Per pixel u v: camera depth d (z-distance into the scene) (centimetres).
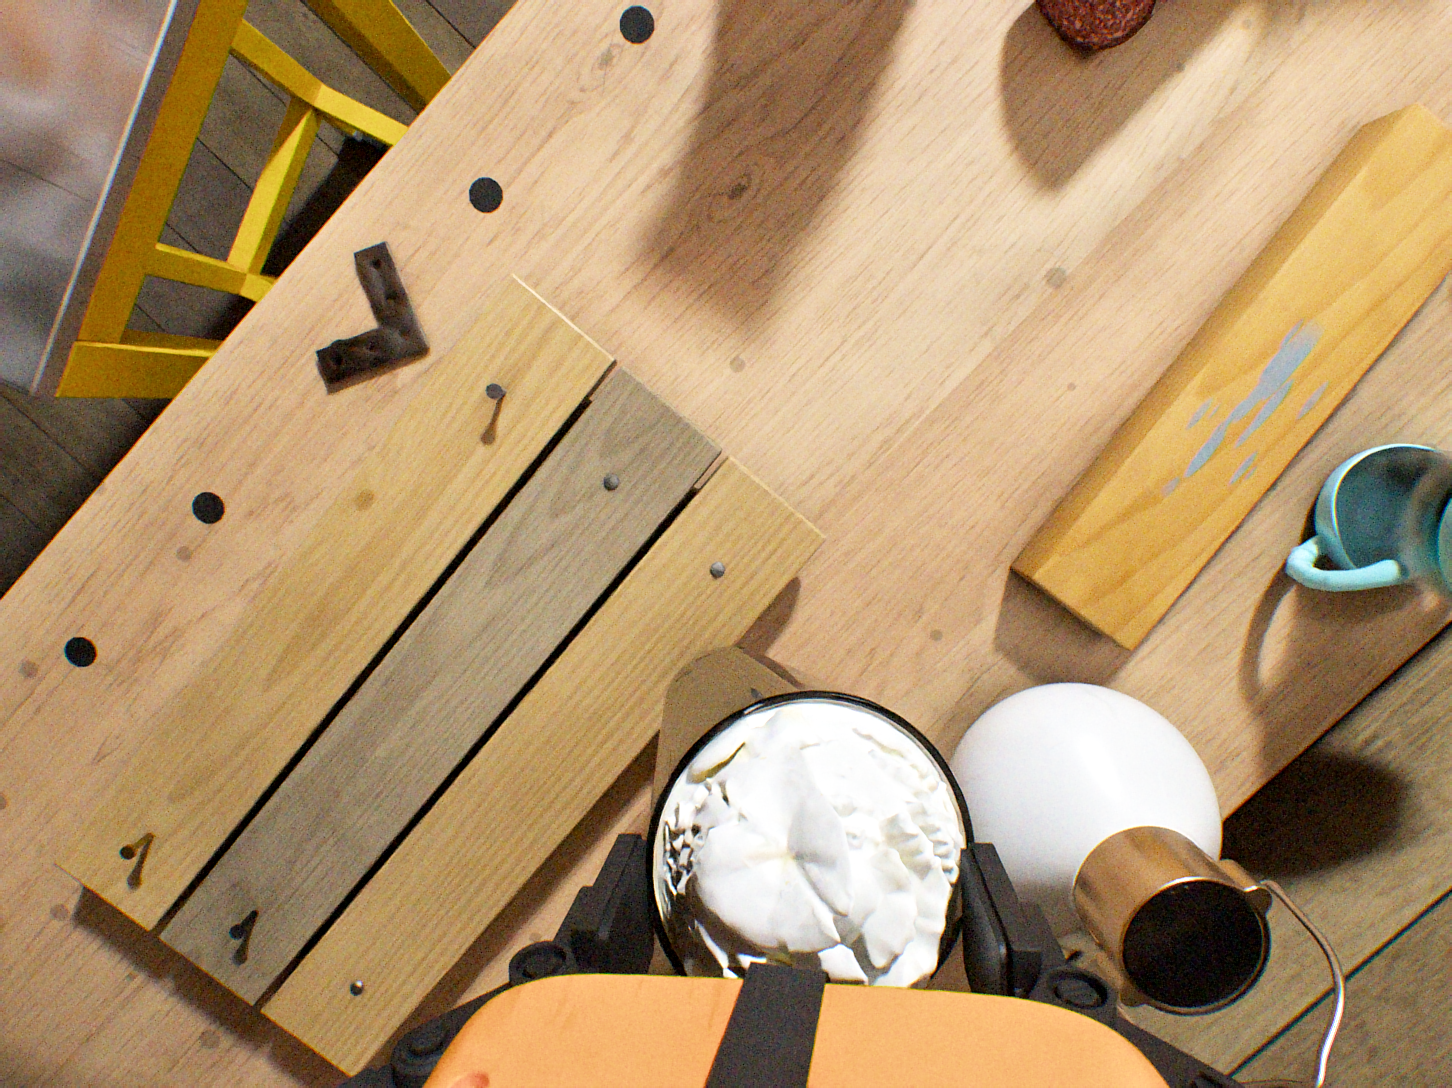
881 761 17.7
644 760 44.7
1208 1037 42.1
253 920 42.1
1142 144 40.0
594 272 41.1
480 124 40.1
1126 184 40.3
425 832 41.3
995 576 43.1
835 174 40.3
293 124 106.1
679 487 38.8
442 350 41.7
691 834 17.3
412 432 38.5
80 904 46.2
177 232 128.6
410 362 41.8
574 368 38.0
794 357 41.6
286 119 106.0
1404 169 37.1
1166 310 41.1
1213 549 39.6
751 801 16.6
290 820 41.3
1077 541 39.6
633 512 38.9
